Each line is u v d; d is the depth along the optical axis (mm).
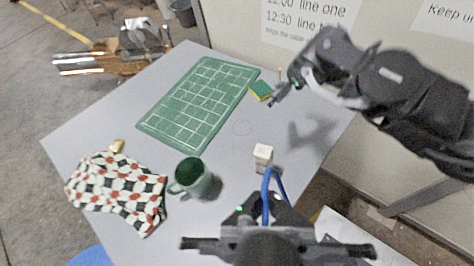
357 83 250
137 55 1779
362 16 494
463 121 226
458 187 630
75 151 662
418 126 226
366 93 228
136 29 1582
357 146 812
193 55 876
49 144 702
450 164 230
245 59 885
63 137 711
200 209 478
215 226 450
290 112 599
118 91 815
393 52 221
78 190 556
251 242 152
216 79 747
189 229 456
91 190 552
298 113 592
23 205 1452
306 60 263
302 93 635
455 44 416
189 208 484
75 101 2076
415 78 216
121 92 808
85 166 597
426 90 228
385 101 223
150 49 1768
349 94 271
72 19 3455
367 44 530
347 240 607
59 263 1177
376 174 857
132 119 705
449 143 217
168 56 906
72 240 1242
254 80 707
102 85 2165
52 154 672
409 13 434
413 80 216
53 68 2563
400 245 951
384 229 996
